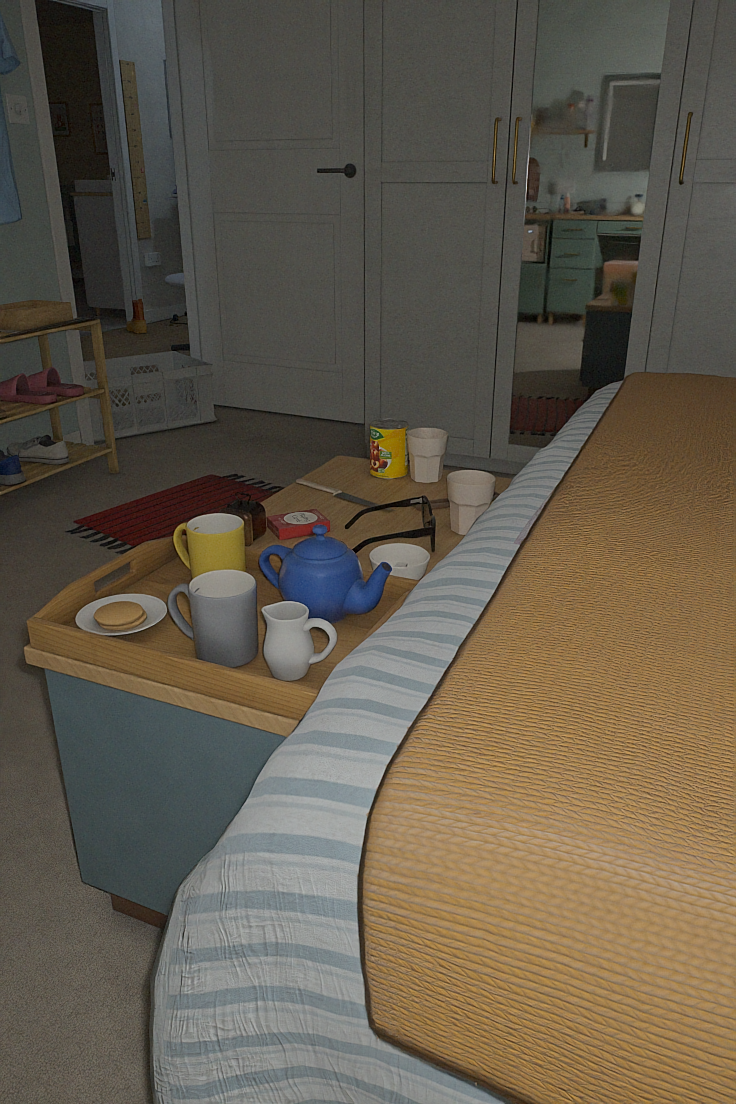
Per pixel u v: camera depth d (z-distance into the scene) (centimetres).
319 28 320.5
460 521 140.0
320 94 329.4
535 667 68.1
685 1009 46.2
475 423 305.8
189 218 379.0
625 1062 47.8
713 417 136.0
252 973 64.6
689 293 262.0
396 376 312.5
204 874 68.3
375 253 297.9
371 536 140.5
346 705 67.1
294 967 62.9
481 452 308.9
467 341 296.6
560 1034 49.6
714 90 240.3
